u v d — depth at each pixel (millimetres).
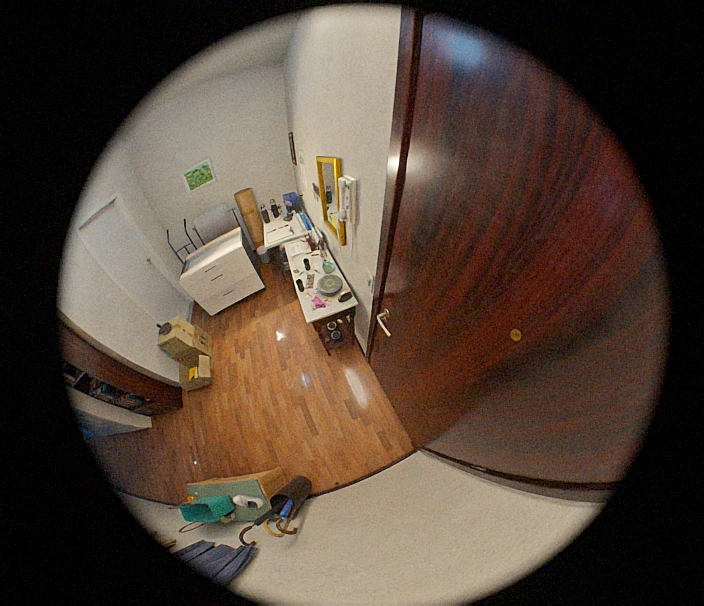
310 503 826
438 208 326
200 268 1318
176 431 1018
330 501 810
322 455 1223
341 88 317
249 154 1433
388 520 443
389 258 621
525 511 144
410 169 335
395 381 1114
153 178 743
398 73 147
